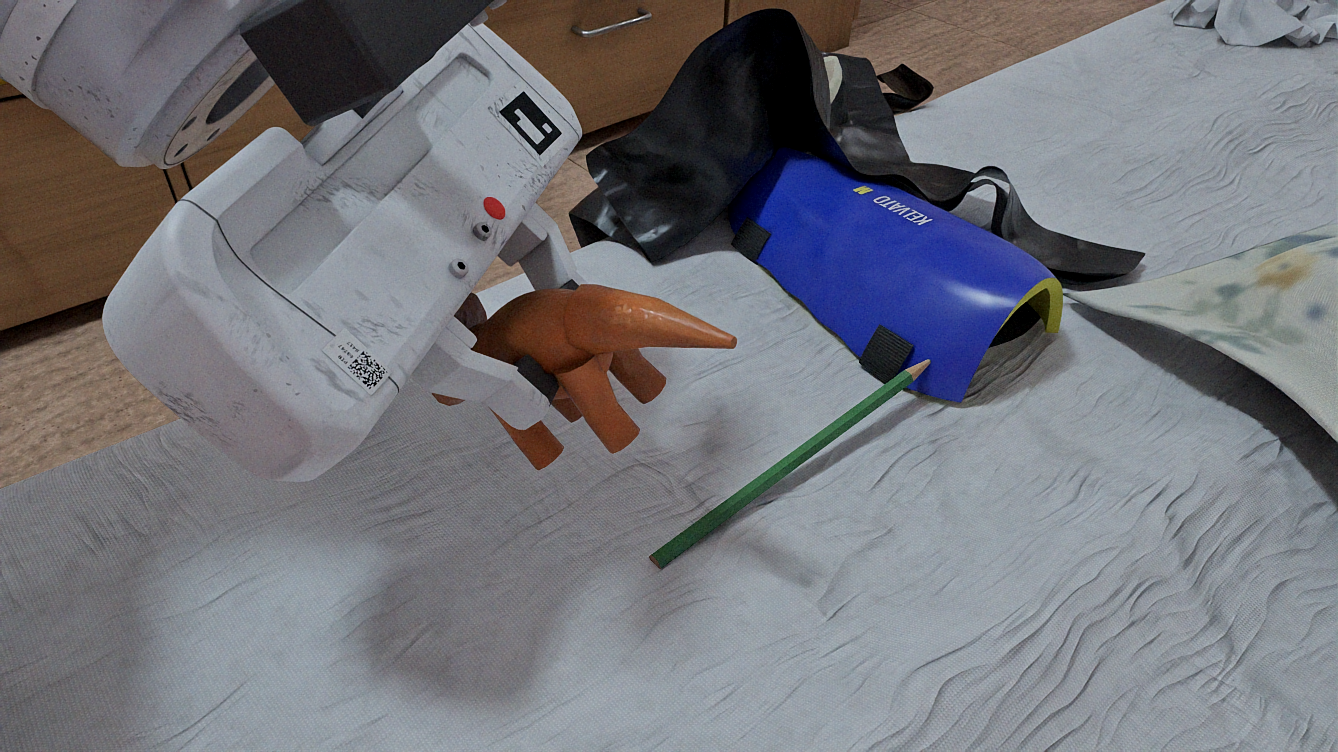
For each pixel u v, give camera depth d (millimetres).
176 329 239
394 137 313
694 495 396
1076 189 599
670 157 501
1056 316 470
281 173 262
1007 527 379
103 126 269
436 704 320
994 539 373
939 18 2075
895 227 475
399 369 272
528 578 361
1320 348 399
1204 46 787
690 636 343
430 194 310
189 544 371
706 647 339
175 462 404
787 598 356
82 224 1122
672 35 1570
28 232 1090
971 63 1888
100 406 1076
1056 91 715
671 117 485
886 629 336
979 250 450
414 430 422
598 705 320
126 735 312
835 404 441
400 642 339
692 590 358
